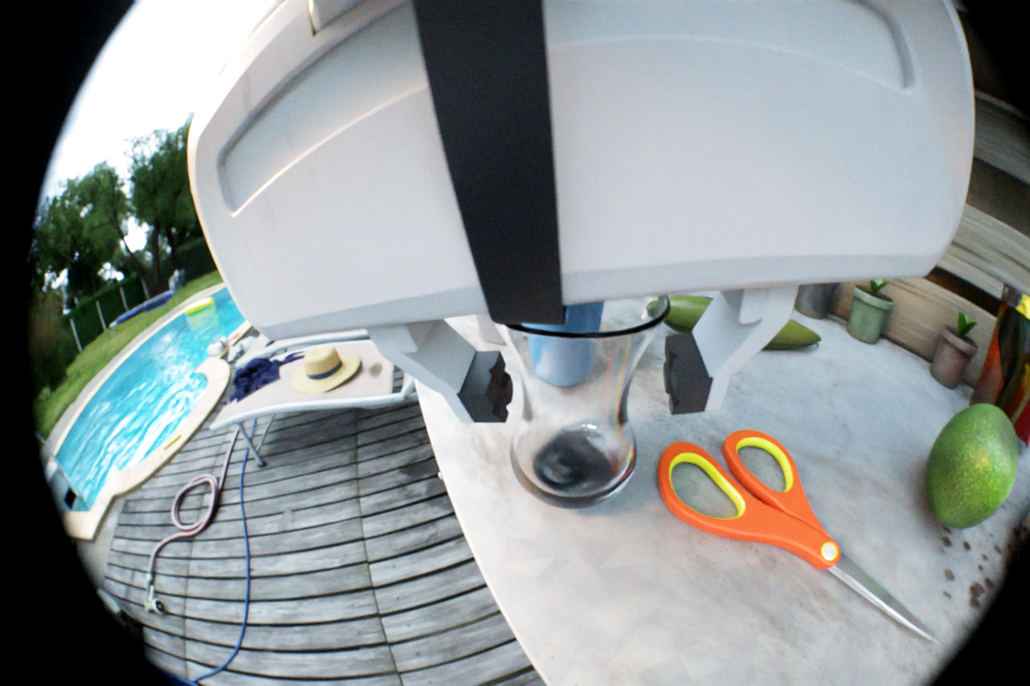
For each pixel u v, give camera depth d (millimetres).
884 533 58
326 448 1108
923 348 169
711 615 63
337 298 52
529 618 72
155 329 2607
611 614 72
